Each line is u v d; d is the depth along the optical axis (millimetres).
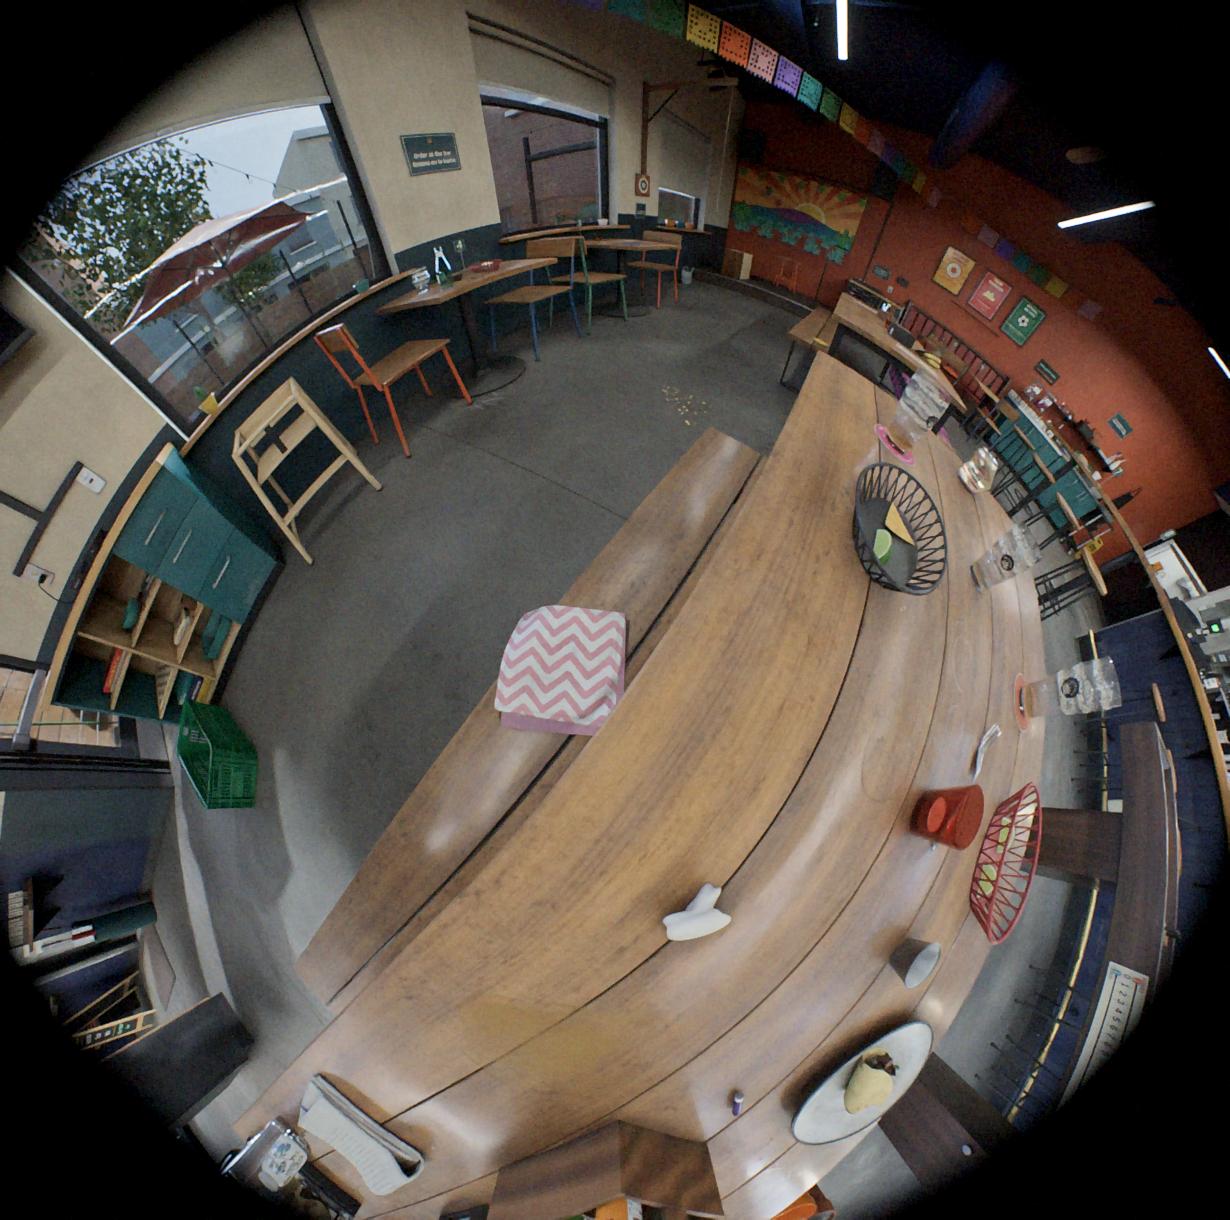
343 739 902
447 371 1713
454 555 1153
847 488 312
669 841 197
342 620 1073
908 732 207
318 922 528
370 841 758
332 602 1103
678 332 1845
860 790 194
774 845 187
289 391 753
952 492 334
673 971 141
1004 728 176
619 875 188
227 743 669
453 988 123
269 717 903
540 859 193
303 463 1217
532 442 1349
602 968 146
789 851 183
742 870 182
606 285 2136
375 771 868
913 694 220
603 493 1229
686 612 261
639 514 653
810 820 192
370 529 1225
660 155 835
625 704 237
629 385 1511
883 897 137
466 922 163
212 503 608
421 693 975
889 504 304
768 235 2074
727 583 269
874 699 224
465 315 1153
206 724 631
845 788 198
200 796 450
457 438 1397
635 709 236
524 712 521
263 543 1026
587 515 1194
